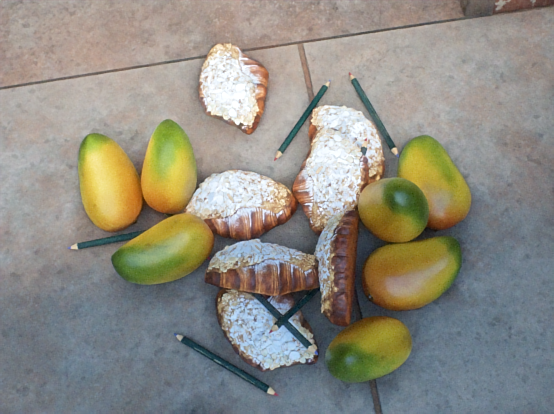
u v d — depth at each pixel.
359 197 1.318
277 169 1.433
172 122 1.317
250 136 1.461
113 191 1.326
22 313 1.336
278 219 1.369
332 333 1.310
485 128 1.457
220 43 1.511
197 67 1.523
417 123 1.464
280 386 1.278
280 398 1.270
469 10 1.543
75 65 1.532
